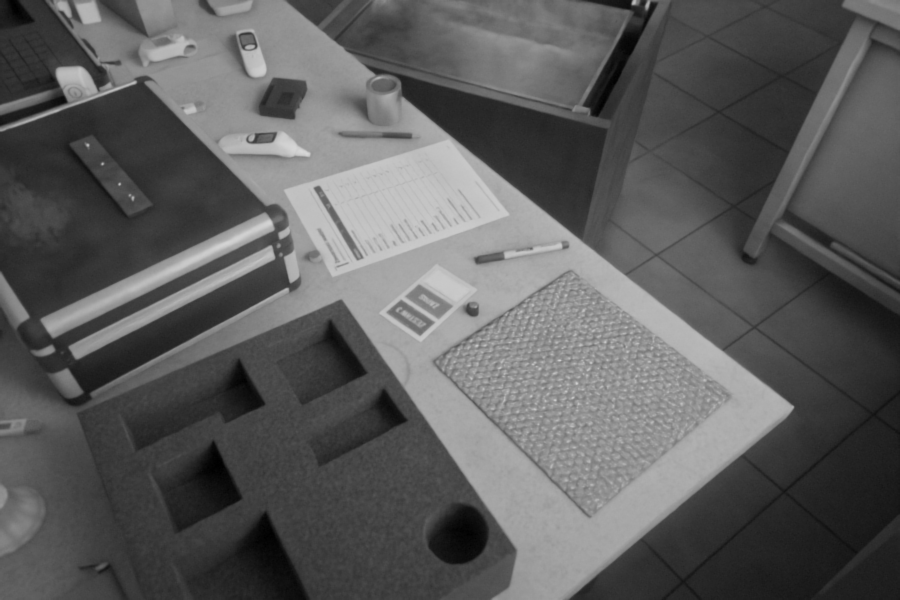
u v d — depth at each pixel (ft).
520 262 3.626
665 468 2.930
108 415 2.682
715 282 6.797
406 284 3.531
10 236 3.024
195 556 2.420
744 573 5.129
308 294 3.487
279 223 3.132
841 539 5.295
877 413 5.938
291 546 2.379
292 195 3.919
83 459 2.944
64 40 4.247
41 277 2.888
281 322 3.380
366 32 6.220
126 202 3.121
